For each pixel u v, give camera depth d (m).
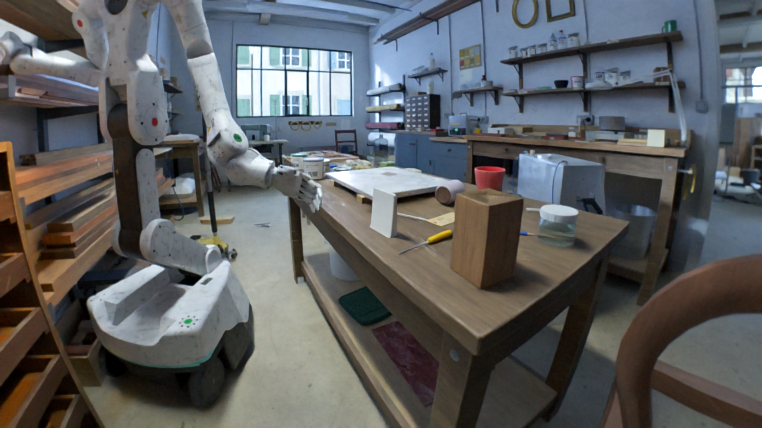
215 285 0.960
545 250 0.482
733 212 1.857
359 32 5.226
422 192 0.907
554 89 1.951
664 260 1.192
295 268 1.618
